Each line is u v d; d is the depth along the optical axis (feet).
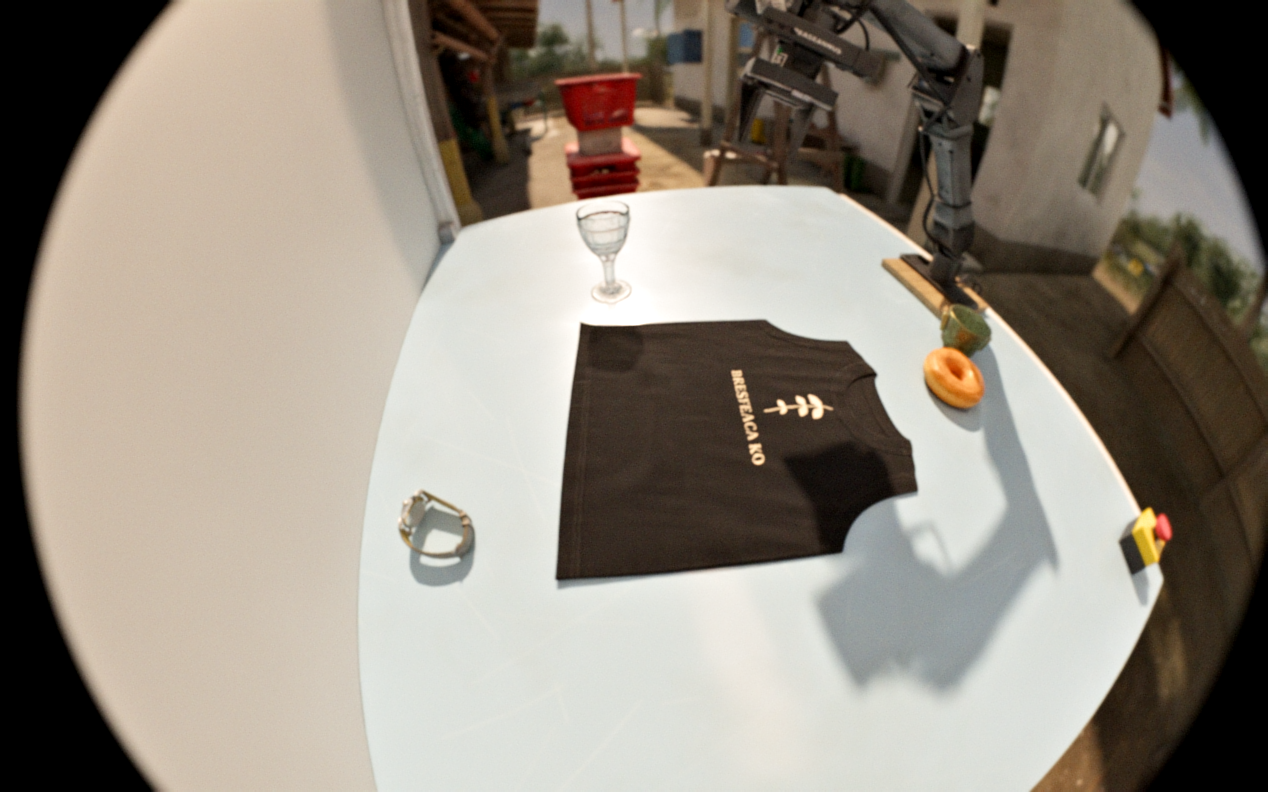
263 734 0.288
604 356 1.531
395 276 1.654
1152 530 0.584
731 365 1.479
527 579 0.983
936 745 0.559
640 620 0.911
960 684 0.663
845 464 1.175
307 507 0.796
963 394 1.242
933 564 0.930
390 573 0.963
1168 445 3.080
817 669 0.787
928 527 1.013
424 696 0.728
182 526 0.332
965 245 1.574
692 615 0.916
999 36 5.920
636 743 0.691
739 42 12.894
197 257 0.412
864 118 8.596
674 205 2.616
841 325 1.666
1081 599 0.687
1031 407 1.306
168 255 0.311
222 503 0.473
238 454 0.561
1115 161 3.861
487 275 2.050
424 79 4.014
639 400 1.377
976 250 6.832
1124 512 0.837
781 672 0.795
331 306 1.073
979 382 1.262
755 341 1.570
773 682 0.779
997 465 1.128
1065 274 7.903
